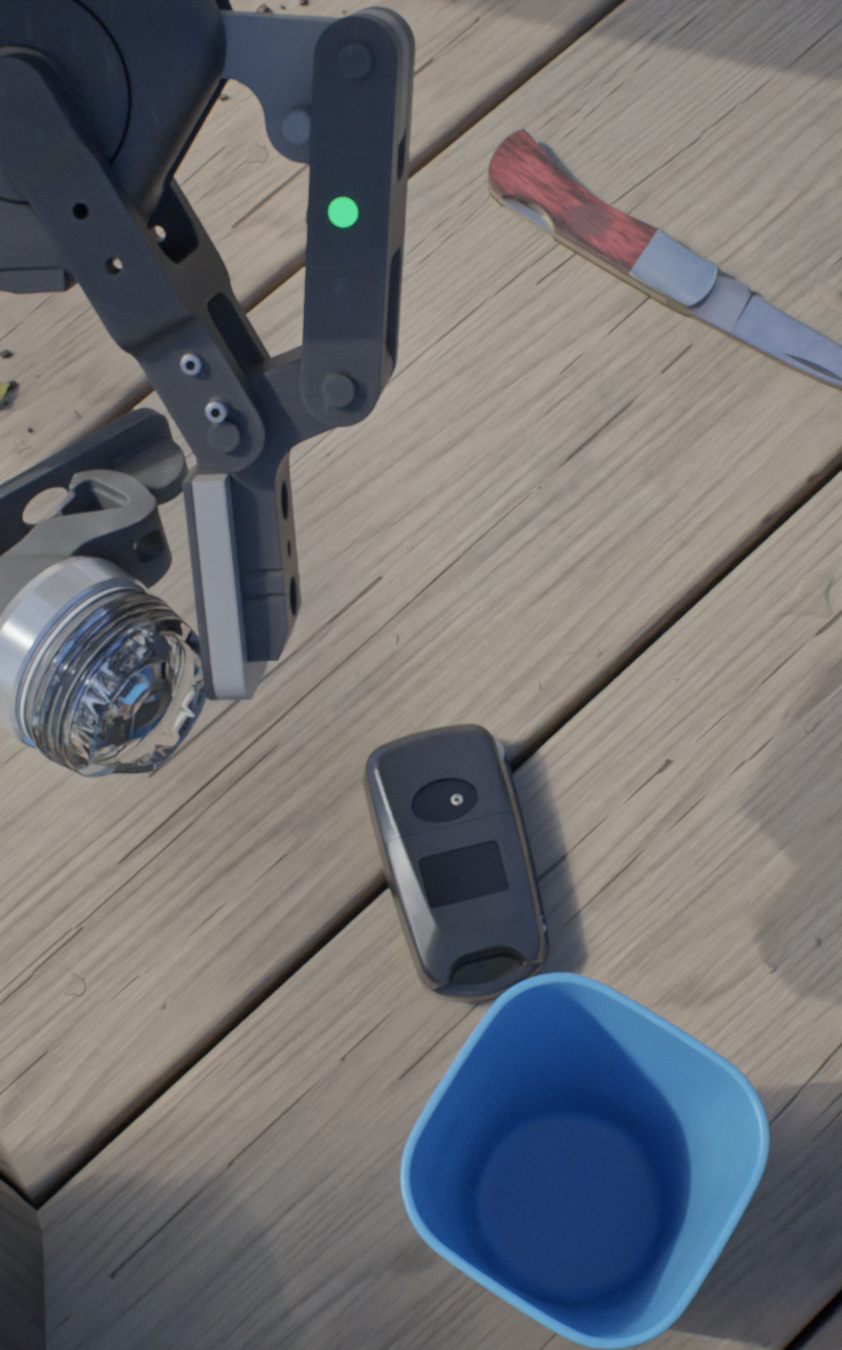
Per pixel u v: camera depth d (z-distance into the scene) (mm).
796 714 563
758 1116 430
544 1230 518
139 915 551
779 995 538
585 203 609
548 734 575
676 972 541
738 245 611
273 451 331
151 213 331
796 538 580
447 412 597
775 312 599
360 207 312
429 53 637
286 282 614
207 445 327
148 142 313
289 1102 533
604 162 622
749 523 582
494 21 640
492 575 579
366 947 546
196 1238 523
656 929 545
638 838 553
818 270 607
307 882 552
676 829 553
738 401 594
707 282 599
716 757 560
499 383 599
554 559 580
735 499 584
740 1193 427
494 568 580
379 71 305
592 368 600
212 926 549
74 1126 533
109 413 602
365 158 309
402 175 324
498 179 613
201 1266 520
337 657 573
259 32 312
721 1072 436
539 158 615
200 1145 530
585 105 629
